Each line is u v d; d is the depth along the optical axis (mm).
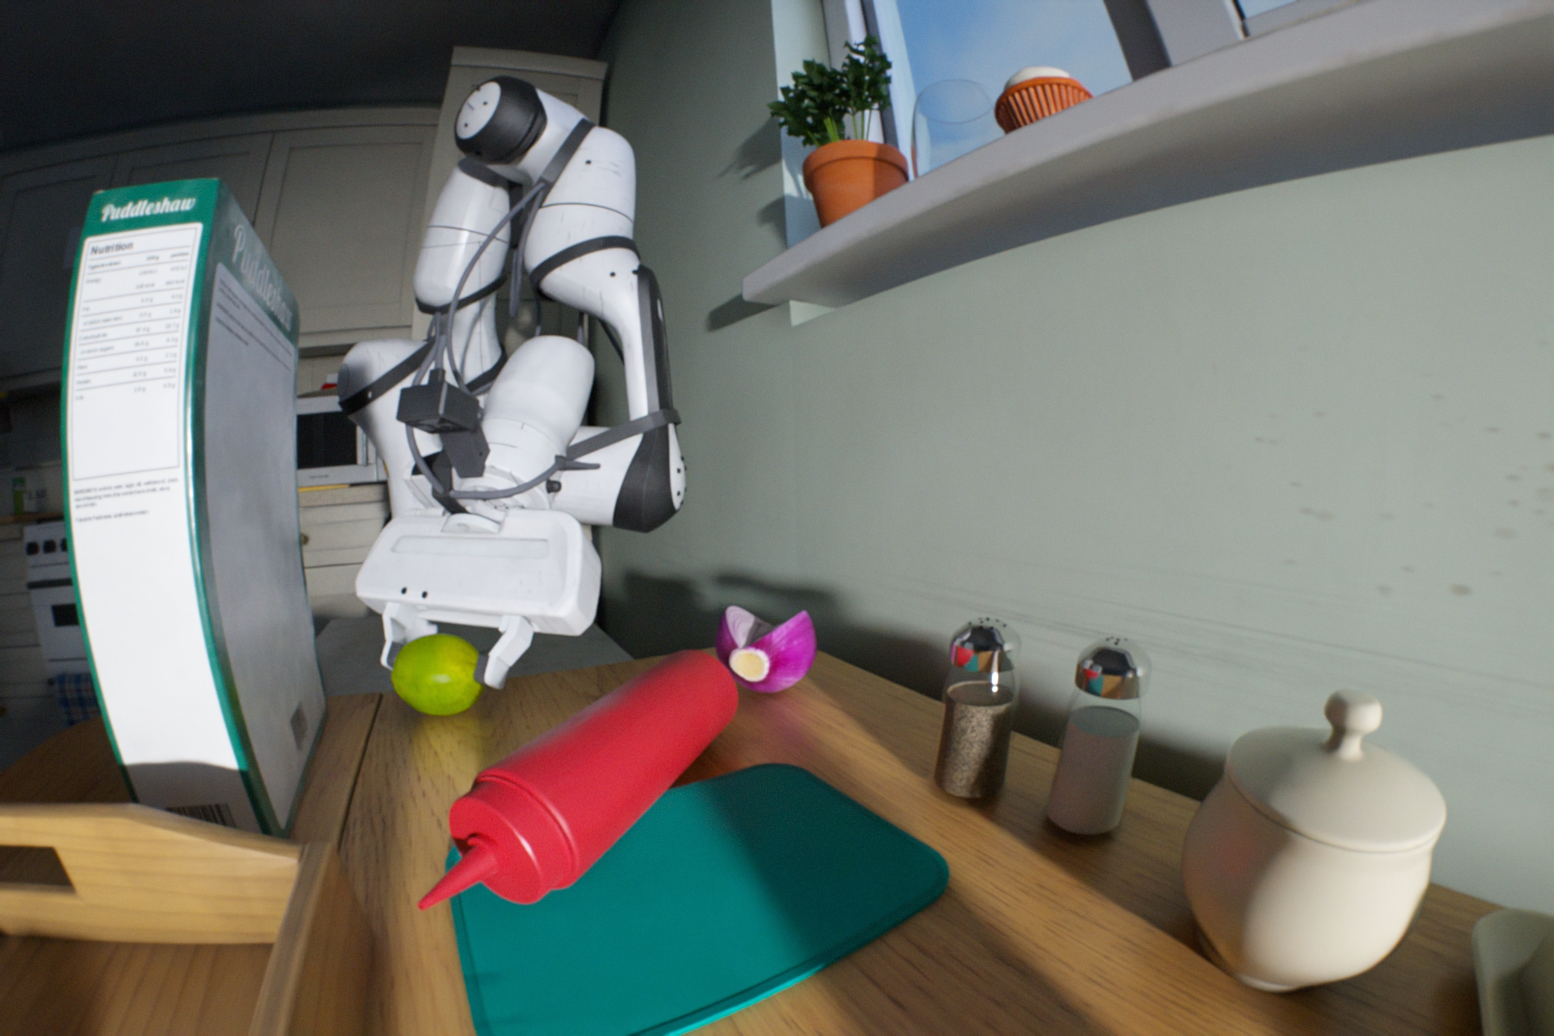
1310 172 156
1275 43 102
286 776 192
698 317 762
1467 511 98
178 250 117
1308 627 172
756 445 646
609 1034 110
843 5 497
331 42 964
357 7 867
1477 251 74
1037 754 263
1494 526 87
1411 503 123
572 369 449
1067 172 243
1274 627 189
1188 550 235
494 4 1037
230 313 158
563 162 419
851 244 400
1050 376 306
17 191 529
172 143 812
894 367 433
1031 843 190
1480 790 82
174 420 128
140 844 86
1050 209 295
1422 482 117
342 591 1110
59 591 668
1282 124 133
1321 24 80
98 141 644
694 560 836
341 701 332
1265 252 167
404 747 279
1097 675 180
